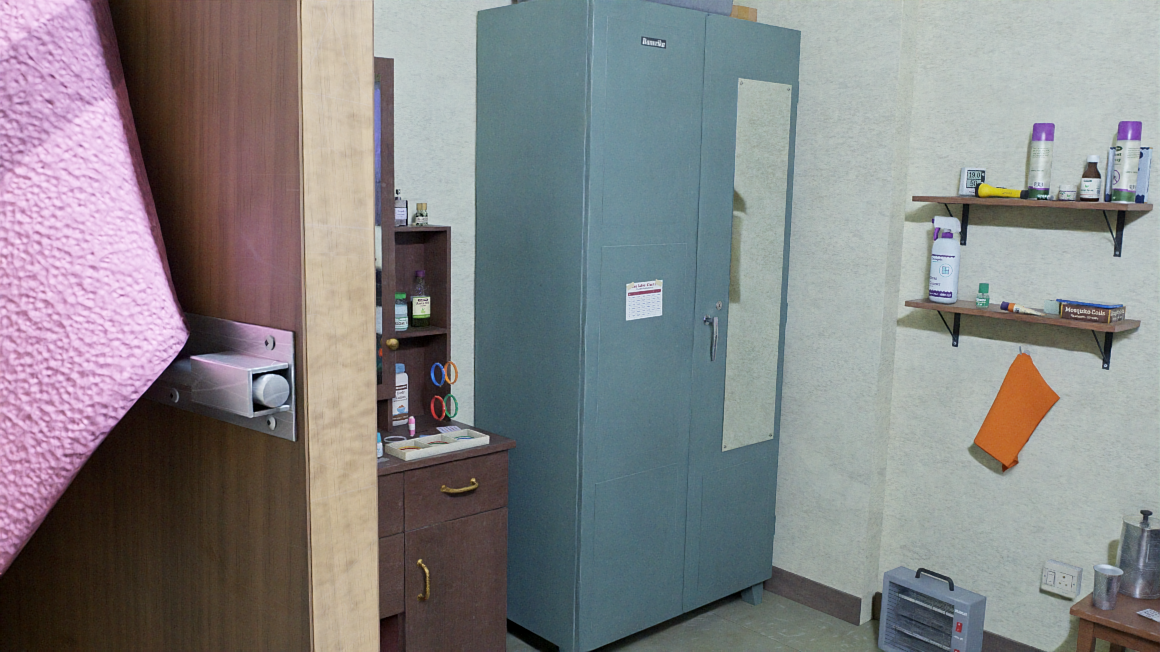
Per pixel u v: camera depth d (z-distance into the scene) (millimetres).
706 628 3353
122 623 434
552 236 2841
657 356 2976
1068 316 2722
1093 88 2769
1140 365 2741
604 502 2906
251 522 364
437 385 2804
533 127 2861
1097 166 2780
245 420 356
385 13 2829
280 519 353
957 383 3154
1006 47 2942
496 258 3045
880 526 3398
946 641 3044
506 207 2986
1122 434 2793
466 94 3048
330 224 336
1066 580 2904
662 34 2816
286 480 348
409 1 2875
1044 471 2969
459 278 3121
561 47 2743
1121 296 2763
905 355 3283
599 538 2912
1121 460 2800
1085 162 2804
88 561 447
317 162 329
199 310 369
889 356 3291
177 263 375
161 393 389
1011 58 2934
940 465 3223
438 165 3015
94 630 452
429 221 3020
